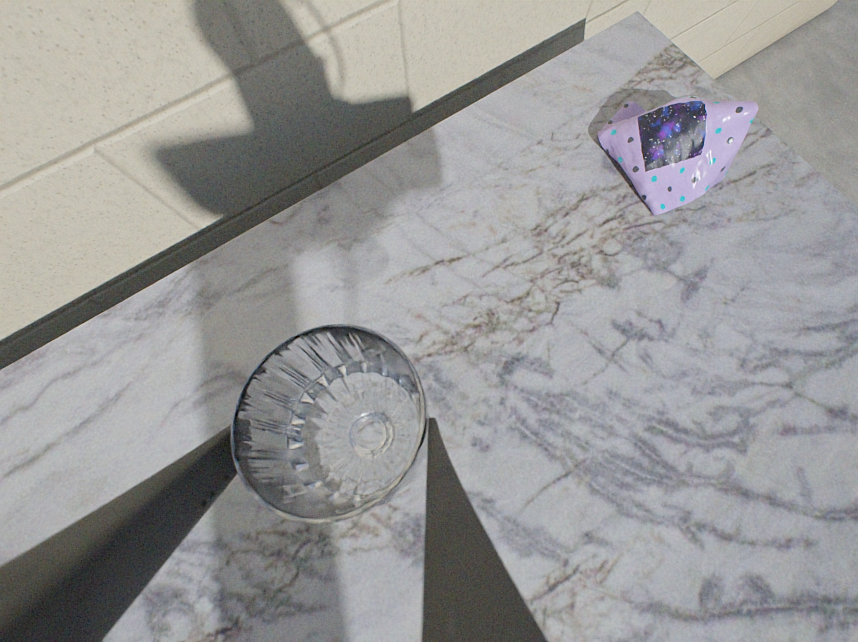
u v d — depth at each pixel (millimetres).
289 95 488
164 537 109
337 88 521
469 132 521
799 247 471
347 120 577
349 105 556
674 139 451
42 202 423
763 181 497
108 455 408
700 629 362
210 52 396
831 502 392
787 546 381
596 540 383
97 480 401
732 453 405
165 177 483
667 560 378
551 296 455
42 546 88
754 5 1096
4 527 389
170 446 410
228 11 376
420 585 373
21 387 428
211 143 481
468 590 76
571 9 662
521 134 520
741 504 392
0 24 297
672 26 919
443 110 687
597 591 371
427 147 515
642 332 442
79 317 593
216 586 374
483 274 463
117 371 433
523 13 605
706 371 429
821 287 456
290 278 463
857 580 372
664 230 479
